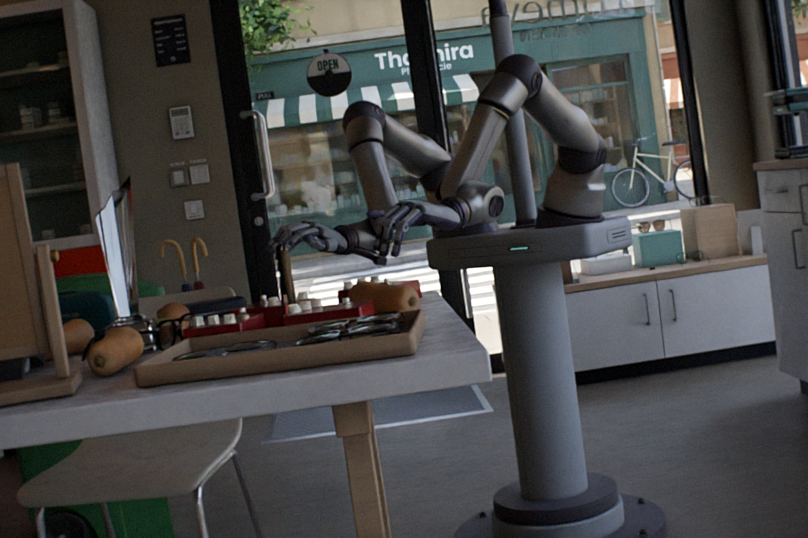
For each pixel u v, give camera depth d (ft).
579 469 8.488
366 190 7.432
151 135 16.250
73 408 3.905
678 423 12.067
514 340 8.396
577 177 7.929
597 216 8.062
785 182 11.680
